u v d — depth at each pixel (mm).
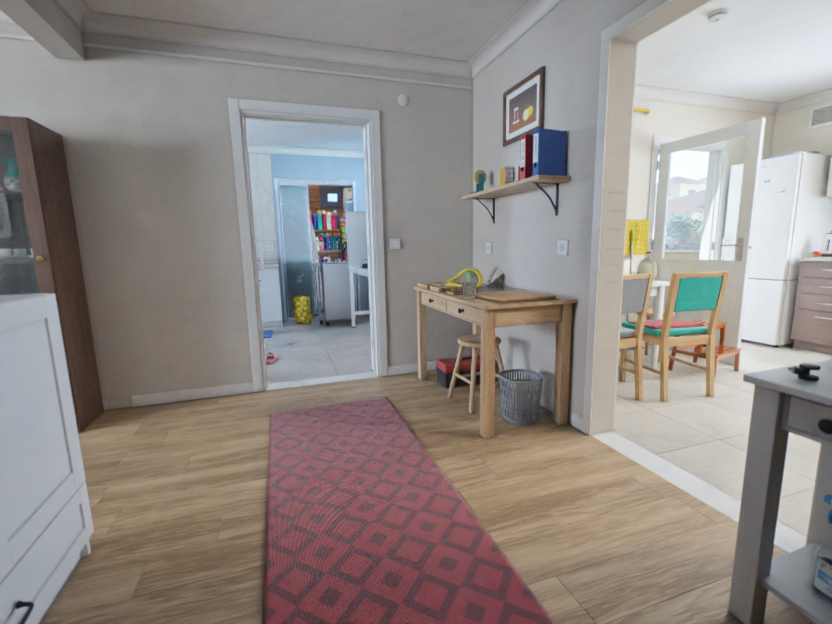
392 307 3391
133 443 2326
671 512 1639
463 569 1367
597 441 2237
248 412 2736
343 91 3025
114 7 2401
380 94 3112
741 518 1143
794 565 1170
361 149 6003
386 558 1422
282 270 6052
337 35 2770
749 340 4403
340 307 5703
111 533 1585
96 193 2639
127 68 2596
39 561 1169
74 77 2518
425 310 3239
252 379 3118
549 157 2277
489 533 1541
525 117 2663
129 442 2339
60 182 2466
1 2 1922
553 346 2575
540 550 1450
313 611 1220
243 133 2855
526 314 2280
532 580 1322
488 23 2659
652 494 1758
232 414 2708
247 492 1834
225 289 2966
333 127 4879
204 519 1656
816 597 1065
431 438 2312
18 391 1133
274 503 1738
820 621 1001
